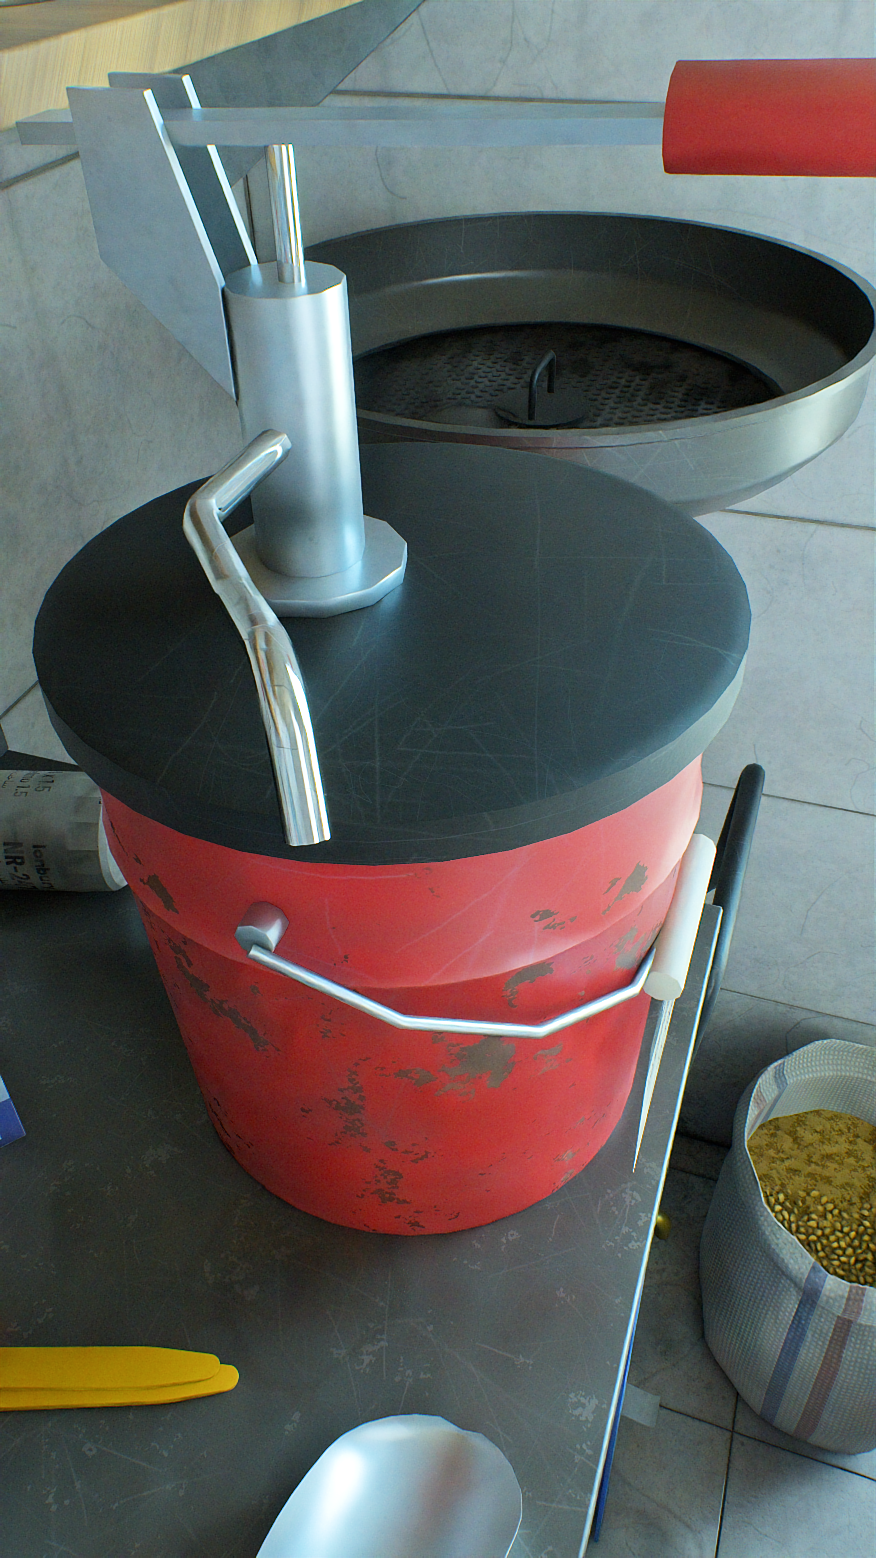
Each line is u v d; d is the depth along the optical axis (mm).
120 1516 417
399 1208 476
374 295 822
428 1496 416
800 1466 1207
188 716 353
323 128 316
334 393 366
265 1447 433
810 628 1005
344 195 911
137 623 394
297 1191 489
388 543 419
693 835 487
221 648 381
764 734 1087
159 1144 531
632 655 372
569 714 349
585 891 374
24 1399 445
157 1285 481
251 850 333
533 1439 432
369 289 818
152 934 434
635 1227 494
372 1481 419
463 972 374
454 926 361
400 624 390
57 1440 437
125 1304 475
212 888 368
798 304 753
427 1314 468
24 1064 567
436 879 345
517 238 832
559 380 757
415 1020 368
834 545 953
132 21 404
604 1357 454
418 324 832
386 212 909
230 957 384
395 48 837
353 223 922
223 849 352
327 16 749
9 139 677
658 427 540
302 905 356
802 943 1232
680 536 431
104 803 410
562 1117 464
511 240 833
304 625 391
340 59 761
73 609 402
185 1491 422
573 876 366
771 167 288
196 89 804
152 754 340
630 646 376
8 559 745
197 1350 460
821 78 274
